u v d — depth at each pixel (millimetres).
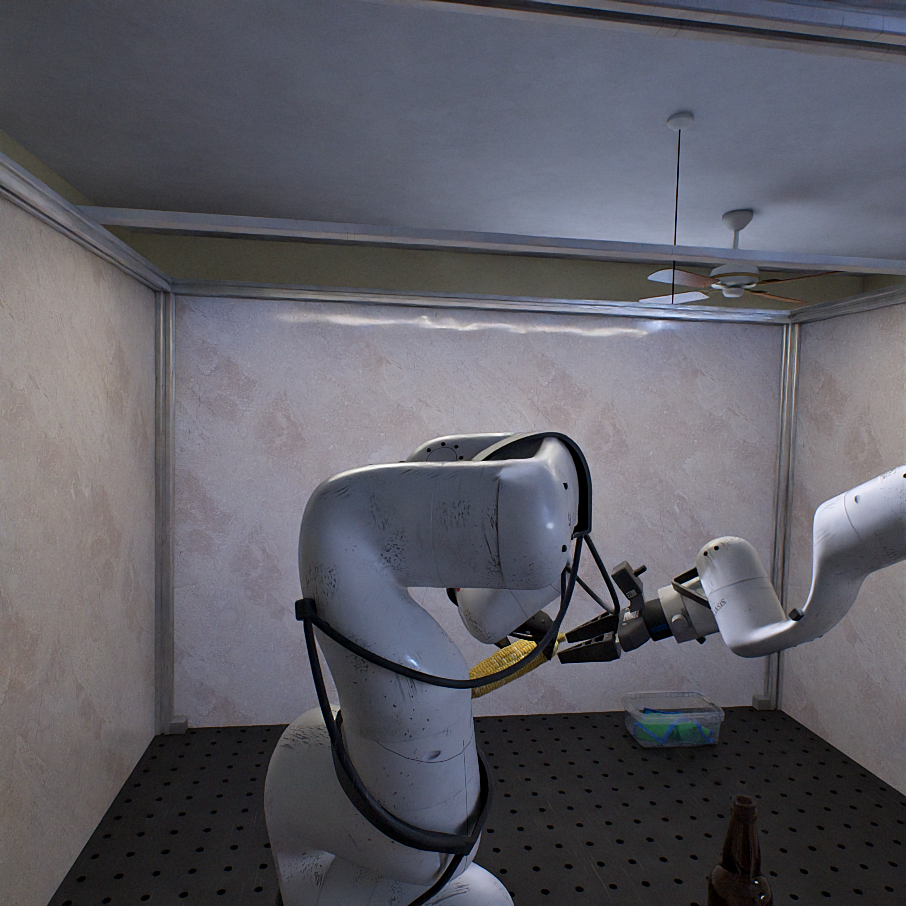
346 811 437
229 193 3102
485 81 2013
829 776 1317
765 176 2719
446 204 3180
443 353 1484
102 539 1101
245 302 1418
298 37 1804
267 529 1451
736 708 1623
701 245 3789
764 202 3035
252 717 1469
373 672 395
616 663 1584
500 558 411
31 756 870
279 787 467
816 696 1499
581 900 958
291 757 471
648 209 3177
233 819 1128
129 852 1037
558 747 1406
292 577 1464
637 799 1219
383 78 2011
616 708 1590
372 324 1458
